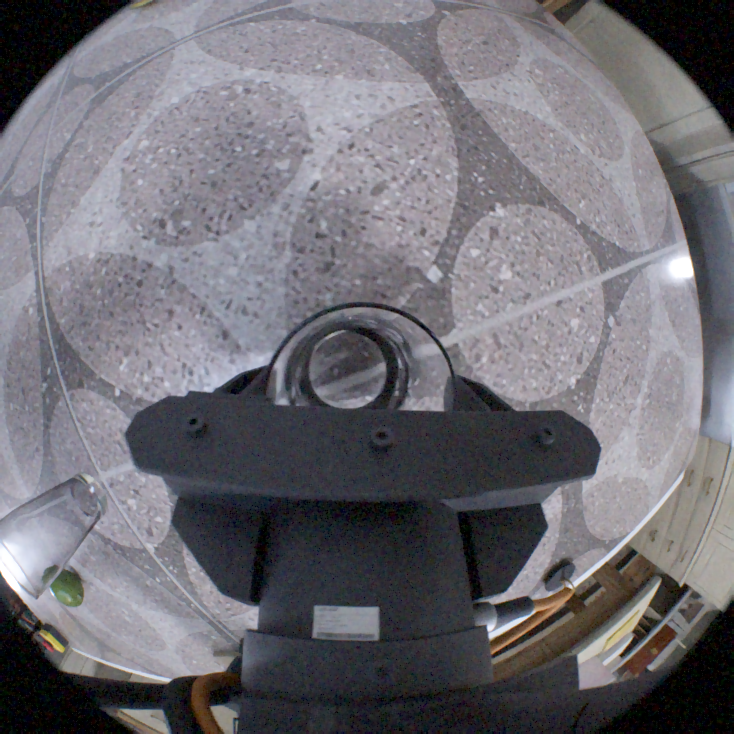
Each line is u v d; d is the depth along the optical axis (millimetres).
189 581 223
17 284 154
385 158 198
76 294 175
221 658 234
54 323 173
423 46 181
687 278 267
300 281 204
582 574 306
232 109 173
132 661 234
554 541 276
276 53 166
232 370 205
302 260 202
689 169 558
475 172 208
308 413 61
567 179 219
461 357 226
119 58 122
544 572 284
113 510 203
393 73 185
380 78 185
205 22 137
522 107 203
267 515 75
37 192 141
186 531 63
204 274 193
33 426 177
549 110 207
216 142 177
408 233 209
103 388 190
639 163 231
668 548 866
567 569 276
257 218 193
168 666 242
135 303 187
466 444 57
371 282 210
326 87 181
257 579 62
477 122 201
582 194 224
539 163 214
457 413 64
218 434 54
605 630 405
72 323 177
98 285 178
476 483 50
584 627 501
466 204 211
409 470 52
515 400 238
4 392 163
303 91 179
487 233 216
